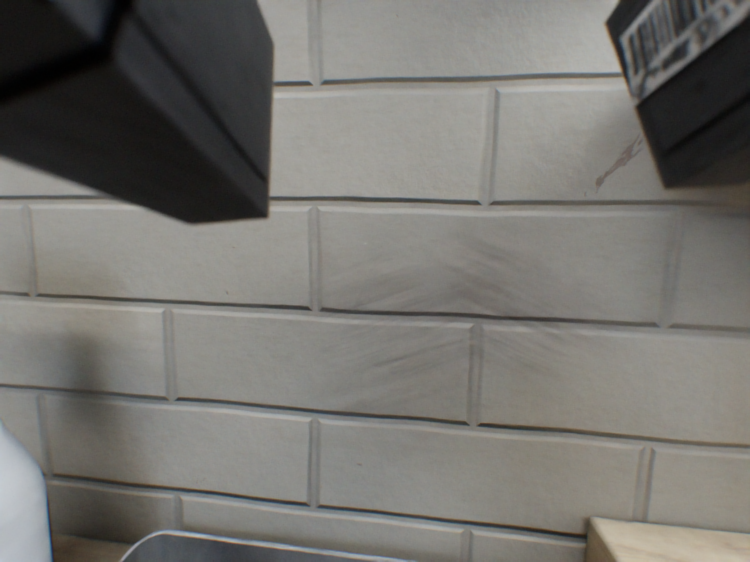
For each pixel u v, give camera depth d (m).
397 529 0.198
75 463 0.219
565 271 0.171
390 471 0.194
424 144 0.173
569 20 0.159
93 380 0.211
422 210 0.176
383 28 0.169
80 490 0.221
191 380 0.203
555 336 0.175
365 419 0.193
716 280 0.164
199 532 0.214
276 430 0.200
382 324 0.185
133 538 0.220
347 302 0.186
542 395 0.180
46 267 0.206
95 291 0.204
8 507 0.142
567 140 0.165
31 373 0.216
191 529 0.214
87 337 0.208
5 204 0.204
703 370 0.169
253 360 0.197
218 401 0.202
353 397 0.192
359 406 0.192
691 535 0.169
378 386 0.190
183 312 0.198
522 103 0.165
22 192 0.202
